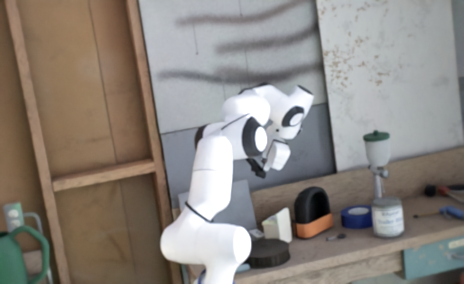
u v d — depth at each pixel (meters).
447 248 2.886
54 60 3.020
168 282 3.312
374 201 2.886
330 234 2.972
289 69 3.174
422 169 3.267
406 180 3.256
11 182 3.061
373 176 3.088
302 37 3.164
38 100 3.031
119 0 3.044
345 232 2.971
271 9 3.108
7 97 2.998
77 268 3.195
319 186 3.155
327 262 2.752
